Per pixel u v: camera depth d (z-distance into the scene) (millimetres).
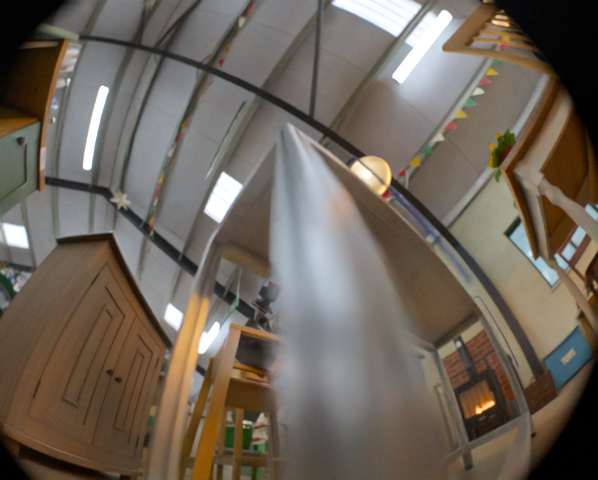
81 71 2726
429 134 2751
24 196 520
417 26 1837
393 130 2932
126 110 4031
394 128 2912
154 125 4063
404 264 678
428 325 916
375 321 63
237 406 876
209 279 481
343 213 135
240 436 1263
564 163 340
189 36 2946
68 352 525
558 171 370
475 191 2689
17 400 248
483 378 1451
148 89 3695
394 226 548
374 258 106
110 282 823
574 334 736
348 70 2699
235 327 831
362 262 102
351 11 2167
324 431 53
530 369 1228
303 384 63
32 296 536
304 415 55
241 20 2073
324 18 2319
